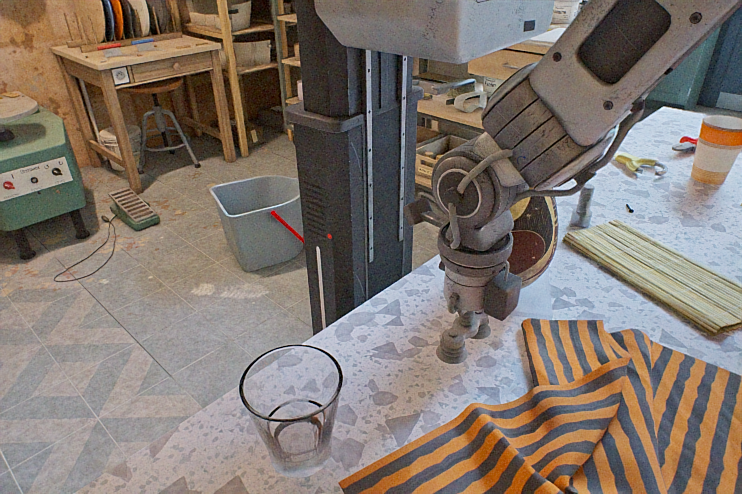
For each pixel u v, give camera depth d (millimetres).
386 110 814
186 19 3065
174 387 1538
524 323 612
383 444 486
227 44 2703
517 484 431
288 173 2838
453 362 532
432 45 558
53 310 1851
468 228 450
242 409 523
